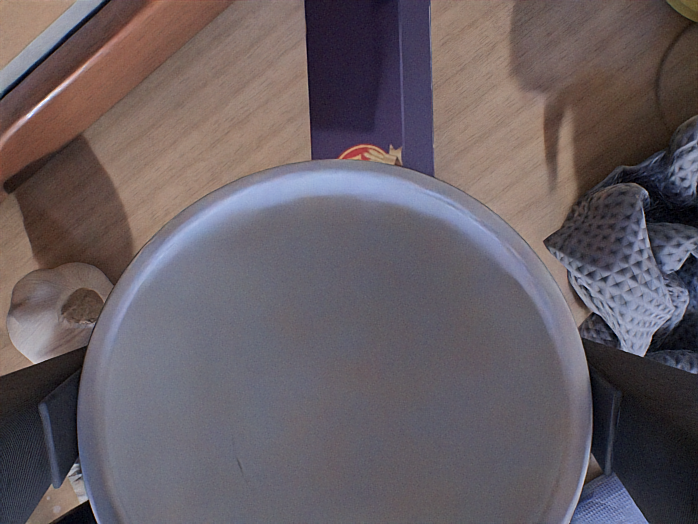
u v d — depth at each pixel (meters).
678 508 0.072
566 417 0.090
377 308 0.144
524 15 0.283
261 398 0.141
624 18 0.278
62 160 0.318
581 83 0.284
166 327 0.116
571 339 0.094
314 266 0.137
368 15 0.166
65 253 0.324
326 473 0.136
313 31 0.169
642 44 0.278
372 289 0.141
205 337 0.130
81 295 0.287
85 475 0.088
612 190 0.248
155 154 0.312
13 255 0.328
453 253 0.119
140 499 0.095
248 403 0.140
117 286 0.101
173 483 0.111
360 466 0.137
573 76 0.284
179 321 0.120
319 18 0.168
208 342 0.131
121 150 0.314
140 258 0.103
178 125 0.309
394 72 0.167
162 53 0.293
